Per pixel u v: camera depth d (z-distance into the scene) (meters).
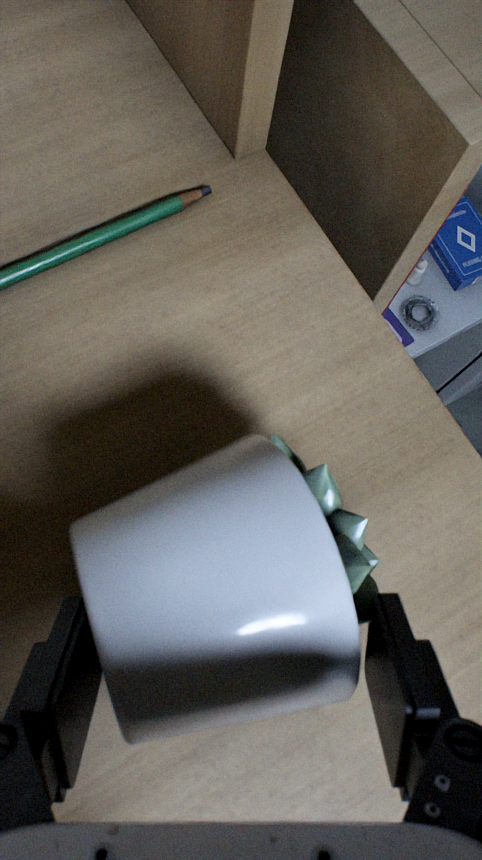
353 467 0.241
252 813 0.201
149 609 0.141
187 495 0.159
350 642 0.147
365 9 0.238
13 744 0.128
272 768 0.205
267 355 0.253
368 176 0.284
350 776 0.207
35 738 0.133
